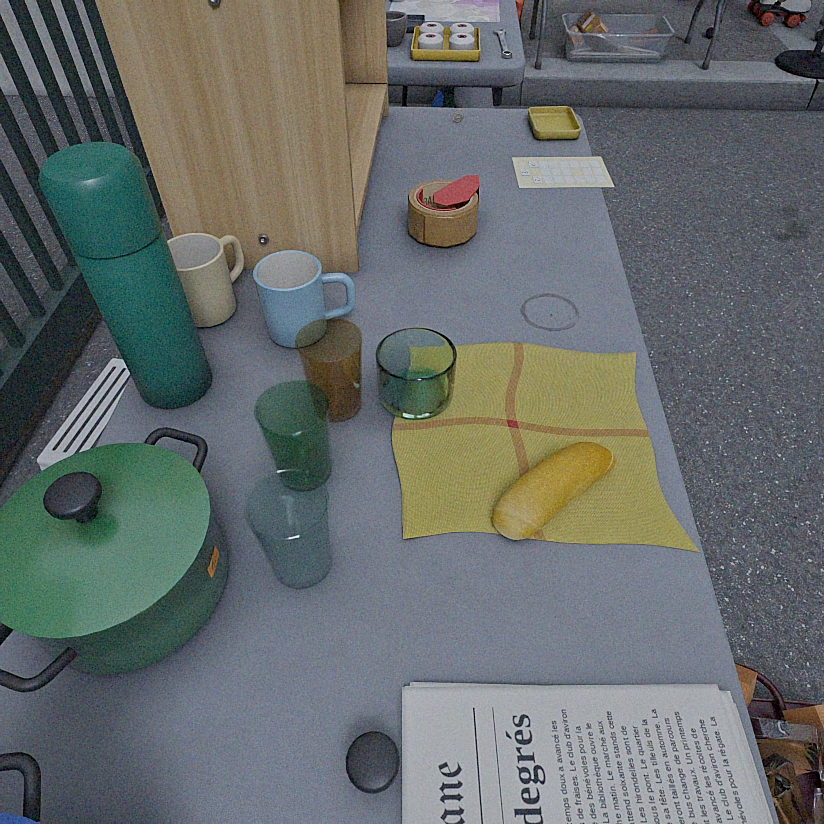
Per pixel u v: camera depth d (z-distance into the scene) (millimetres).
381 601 532
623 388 694
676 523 580
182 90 678
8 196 1504
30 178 1592
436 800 427
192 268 701
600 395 688
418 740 451
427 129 1127
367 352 738
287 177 746
